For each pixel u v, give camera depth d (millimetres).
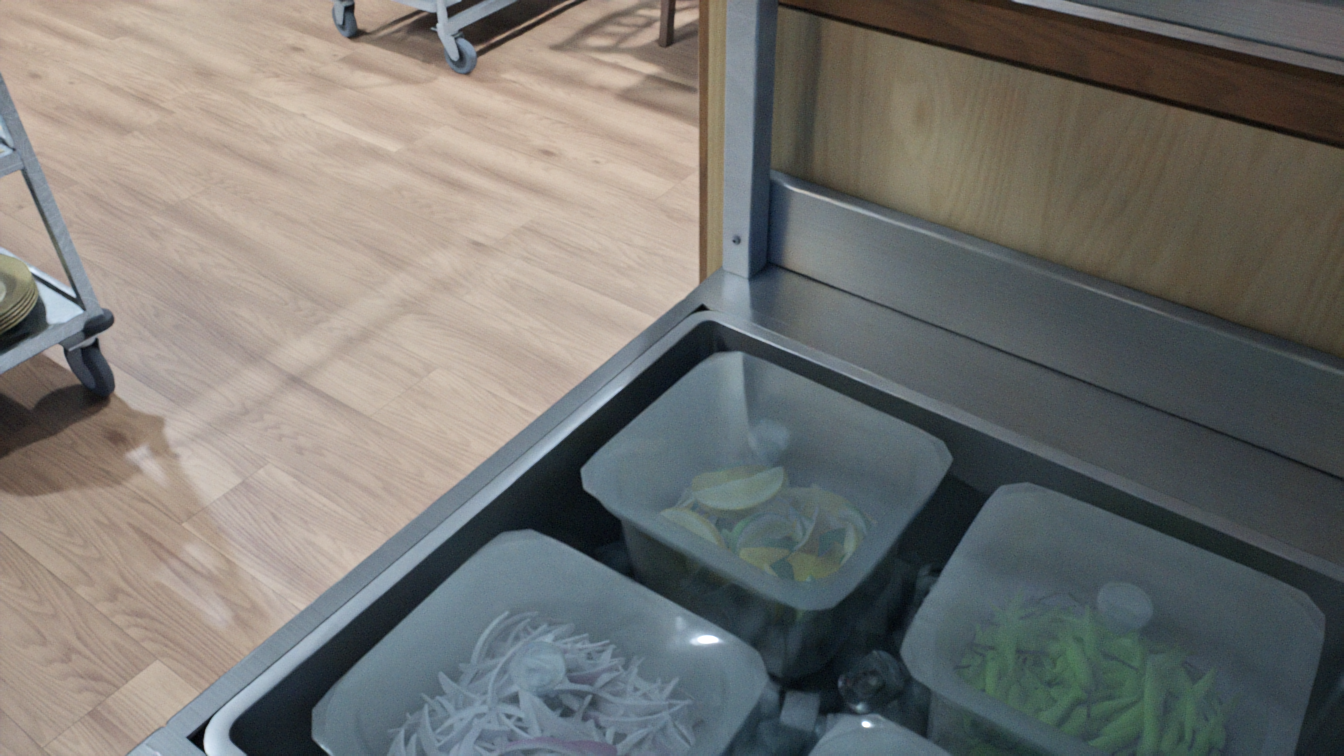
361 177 2695
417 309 2278
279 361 2155
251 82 3112
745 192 762
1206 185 613
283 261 2421
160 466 1936
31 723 1547
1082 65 618
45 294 2010
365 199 2616
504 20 3421
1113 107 621
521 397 2062
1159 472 650
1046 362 721
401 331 2222
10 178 2718
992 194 695
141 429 2011
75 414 2045
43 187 1806
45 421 2031
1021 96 649
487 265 2397
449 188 2649
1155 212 638
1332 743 572
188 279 2374
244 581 1736
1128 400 699
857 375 719
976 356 735
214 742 521
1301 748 656
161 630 1666
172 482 1906
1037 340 716
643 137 2829
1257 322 637
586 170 2705
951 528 738
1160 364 673
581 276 2360
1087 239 673
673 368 759
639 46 3258
